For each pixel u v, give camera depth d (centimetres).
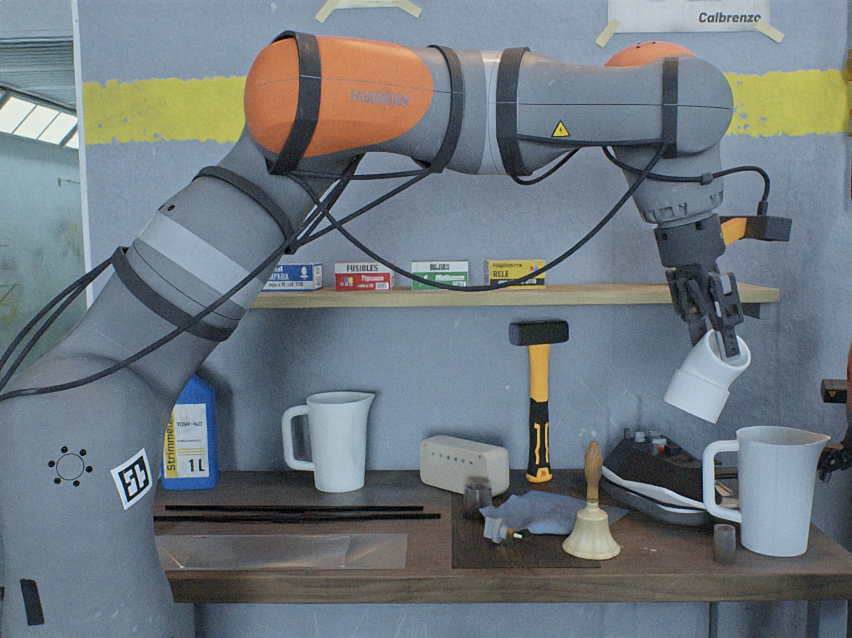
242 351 156.4
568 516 129.2
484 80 82.6
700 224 90.4
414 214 152.8
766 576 107.0
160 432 80.9
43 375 76.0
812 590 107.0
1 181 763.5
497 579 107.9
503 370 155.5
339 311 155.1
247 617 162.1
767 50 148.0
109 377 77.6
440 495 141.7
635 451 136.8
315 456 144.8
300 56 75.0
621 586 107.6
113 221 154.4
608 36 148.2
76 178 920.8
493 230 152.7
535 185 151.7
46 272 849.3
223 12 149.8
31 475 70.9
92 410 73.8
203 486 146.4
